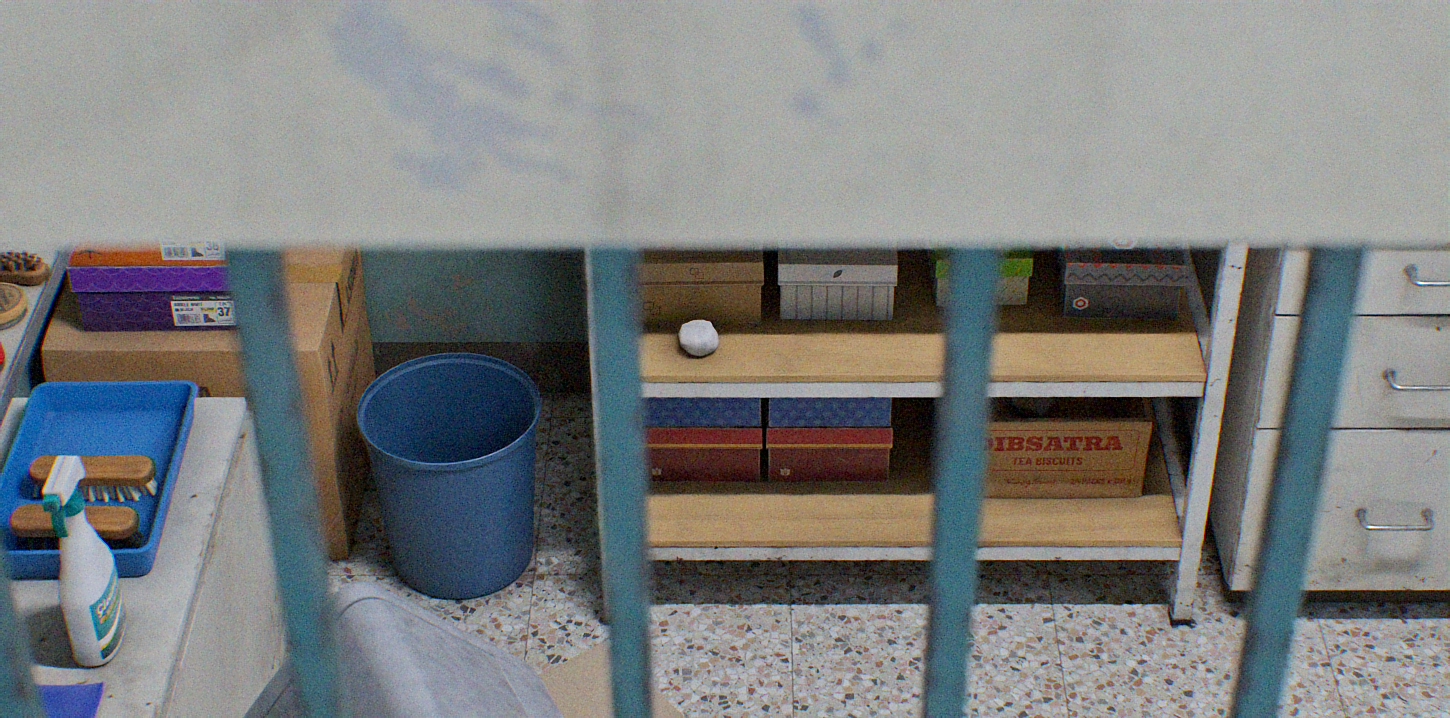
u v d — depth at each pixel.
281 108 0.559
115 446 3.109
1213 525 3.621
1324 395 0.671
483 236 0.580
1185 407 3.852
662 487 3.577
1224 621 3.577
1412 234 0.578
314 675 0.743
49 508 2.619
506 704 2.424
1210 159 0.565
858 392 3.310
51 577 2.909
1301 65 0.549
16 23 0.546
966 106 0.557
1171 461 3.635
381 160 0.567
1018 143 0.563
